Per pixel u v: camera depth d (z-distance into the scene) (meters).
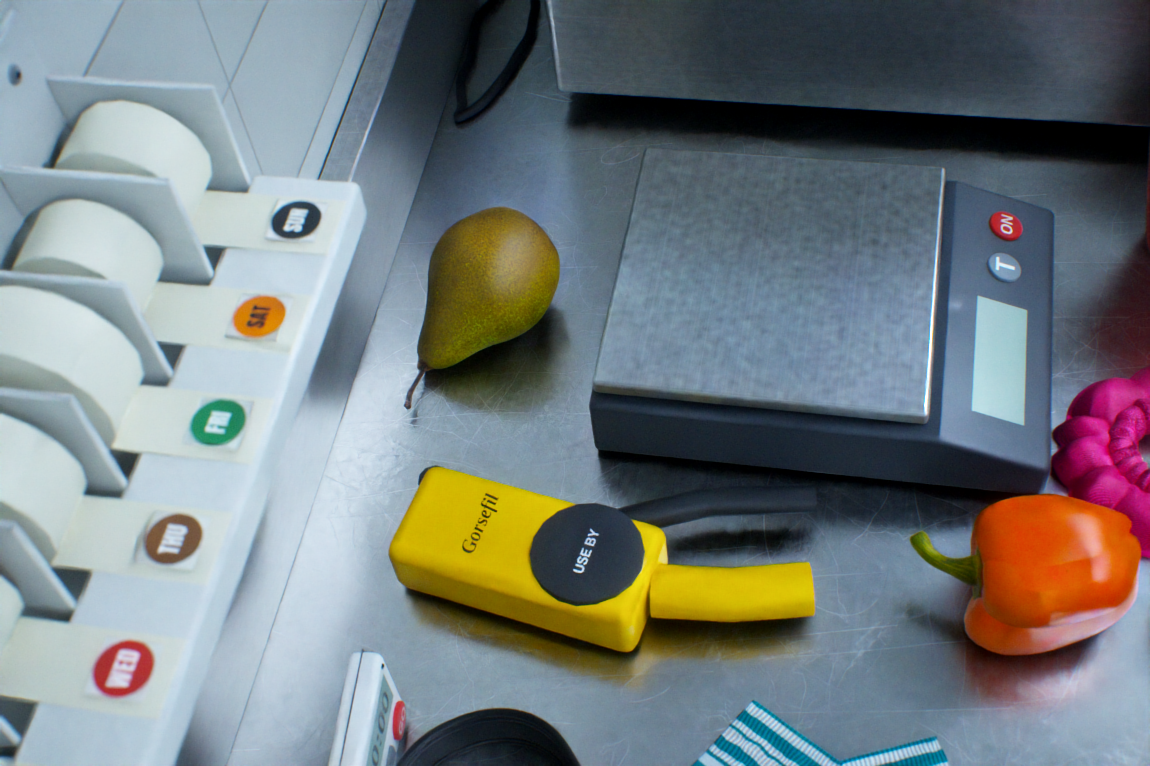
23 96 0.570
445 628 0.825
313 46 0.869
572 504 0.814
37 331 0.507
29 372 0.507
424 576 0.811
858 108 0.994
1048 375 0.845
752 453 0.847
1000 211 0.903
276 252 0.587
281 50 0.825
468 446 0.893
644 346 0.840
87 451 0.515
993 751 0.756
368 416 0.912
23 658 0.494
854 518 0.840
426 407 0.912
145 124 0.570
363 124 0.913
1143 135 0.982
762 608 0.781
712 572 0.789
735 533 0.841
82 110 0.593
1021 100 0.962
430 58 1.016
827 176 0.900
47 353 0.506
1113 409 0.842
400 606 0.835
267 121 0.816
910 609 0.805
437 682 0.807
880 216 0.878
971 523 0.831
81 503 0.527
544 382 0.914
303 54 0.856
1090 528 0.740
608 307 0.943
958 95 0.968
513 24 1.103
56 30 0.603
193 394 0.550
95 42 0.633
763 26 0.952
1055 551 0.737
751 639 0.804
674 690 0.791
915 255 0.859
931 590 0.810
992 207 0.903
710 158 0.918
